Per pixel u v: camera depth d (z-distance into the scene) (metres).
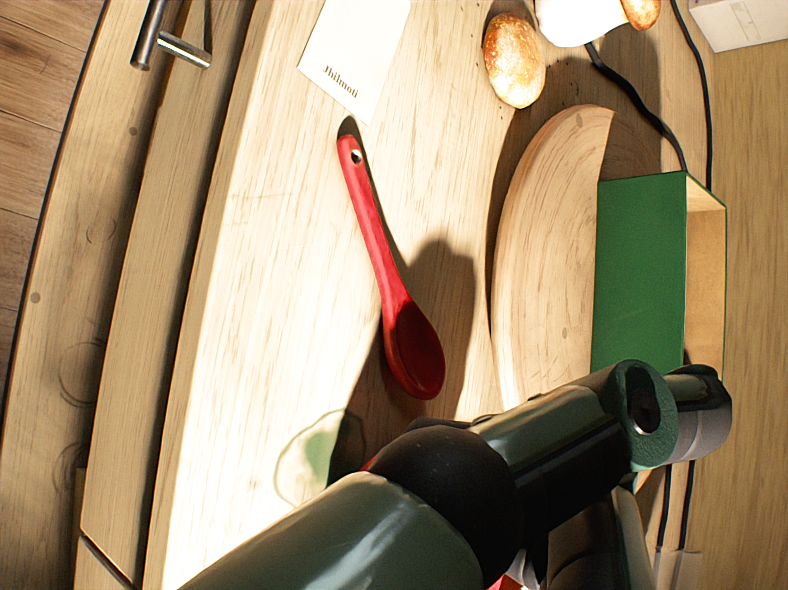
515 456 0.065
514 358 0.341
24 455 0.642
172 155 0.338
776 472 0.595
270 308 0.258
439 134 0.338
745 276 0.667
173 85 0.368
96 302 0.714
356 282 0.293
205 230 0.253
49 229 0.672
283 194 0.263
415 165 0.324
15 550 0.624
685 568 0.639
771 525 0.585
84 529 0.325
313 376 0.274
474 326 0.358
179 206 0.312
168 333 0.287
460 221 0.350
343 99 0.287
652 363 0.373
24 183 0.814
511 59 0.361
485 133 0.369
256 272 0.253
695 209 0.451
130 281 0.342
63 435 0.679
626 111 0.521
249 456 0.249
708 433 0.082
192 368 0.235
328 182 0.281
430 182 0.332
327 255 0.281
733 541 0.609
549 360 0.367
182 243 0.298
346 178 0.285
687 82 0.651
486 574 0.058
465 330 0.352
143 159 0.759
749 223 0.675
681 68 0.638
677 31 0.637
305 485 0.269
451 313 0.344
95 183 0.713
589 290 0.405
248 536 0.247
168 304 0.294
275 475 0.258
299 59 0.269
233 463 0.243
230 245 0.244
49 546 0.656
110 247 0.728
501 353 0.342
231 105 0.265
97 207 0.715
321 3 0.278
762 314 0.644
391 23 0.310
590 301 0.406
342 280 0.287
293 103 0.267
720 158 0.716
